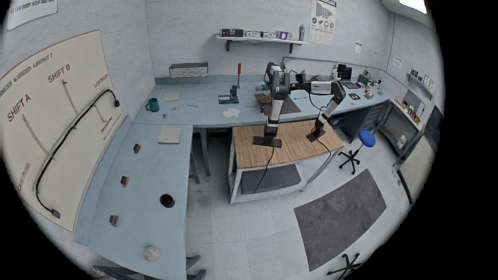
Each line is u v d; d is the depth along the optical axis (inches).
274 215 37.65
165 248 10.57
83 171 14.19
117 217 13.18
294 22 49.91
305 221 31.40
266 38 46.34
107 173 21.01
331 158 32.18
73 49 14.68
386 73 56.94
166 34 50.22
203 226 35.49
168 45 52.49
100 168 19.29
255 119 39.63
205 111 43.25
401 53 36.17
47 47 8.54
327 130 34.98
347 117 69.57
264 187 42.25
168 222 15.21
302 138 33.73
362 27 48.26
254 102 47.40
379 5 37.33
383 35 48.52
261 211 40.25
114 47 29.00
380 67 62.54
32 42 5.32
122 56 33.27
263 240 28.51
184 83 60.34
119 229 11.18
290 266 14.28
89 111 19.51
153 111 41.92
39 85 7.66
